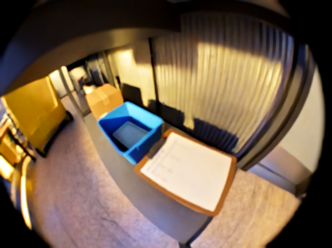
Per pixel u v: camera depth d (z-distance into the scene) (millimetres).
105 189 491
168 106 750
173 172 274
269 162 343
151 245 198
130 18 124
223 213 286
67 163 618
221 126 494
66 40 71
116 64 960
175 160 306
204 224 206
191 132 721
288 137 188
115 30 126
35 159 528
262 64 180
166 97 705
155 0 122
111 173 442
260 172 376
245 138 388
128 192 364
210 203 174
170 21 190
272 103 206
